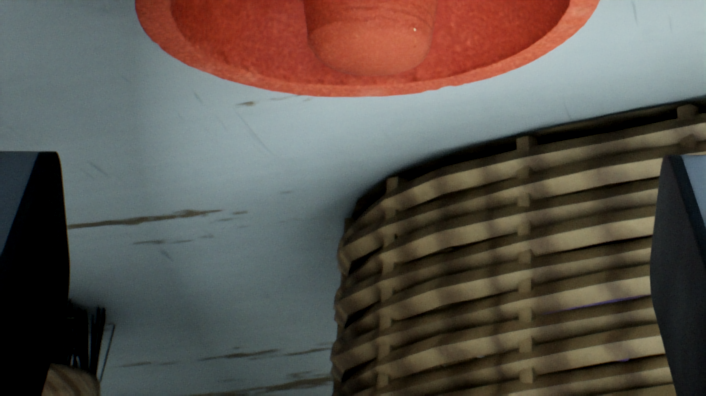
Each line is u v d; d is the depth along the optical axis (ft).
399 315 1.271
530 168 1.264
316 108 1.189
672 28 1.129
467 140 1.287
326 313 1.717
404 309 1.266
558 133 1.287
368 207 1.364
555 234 1.226
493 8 0.977
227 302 1.635
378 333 1.275
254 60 0.962
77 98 1.123
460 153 1.303
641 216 1.214
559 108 1.245
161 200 1.334
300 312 1.702
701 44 1.161
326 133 1.238
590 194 1.242
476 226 1.254
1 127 1.155
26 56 1.052
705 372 0.569
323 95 1.001
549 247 1.230
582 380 1.175
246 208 1.377
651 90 1.233
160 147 1.225
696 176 0.629
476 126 1.261
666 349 0.642
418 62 0.896
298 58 0.981
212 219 1.393
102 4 0.996
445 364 1.739
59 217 0.619
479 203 1.270
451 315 1.239
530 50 0.975
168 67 1.093
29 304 0.564
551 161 1.262
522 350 1.201
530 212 1.242
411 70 1.001
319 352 1.871
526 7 0.962
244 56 0.956
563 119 1.268
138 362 1.818
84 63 1.072
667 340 0.640
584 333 1.198
